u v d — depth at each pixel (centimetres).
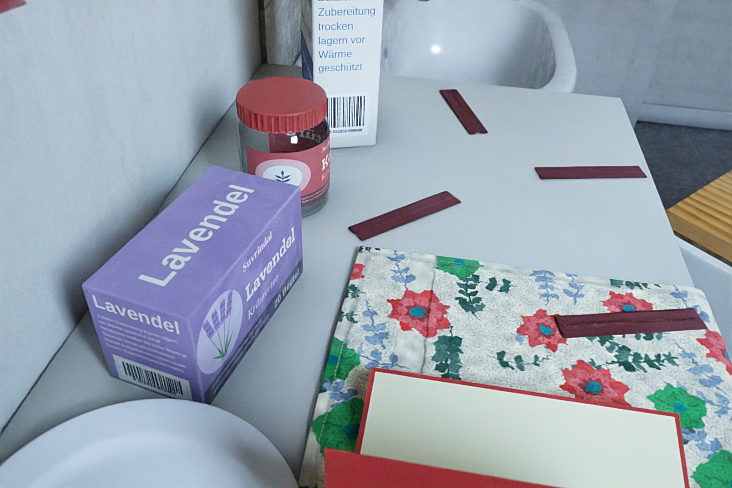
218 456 32.4
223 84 64.1
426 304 43.1
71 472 31.6
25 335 36.2
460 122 65.1
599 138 63.6
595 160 60.1
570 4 226.0
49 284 38.0
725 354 40.5
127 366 36.3
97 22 39.7
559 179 57.2
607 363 39.5
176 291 33.1
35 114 34.7
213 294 33.4
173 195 53.0
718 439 35.1
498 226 51.2
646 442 33.3
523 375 38.5
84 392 36.8
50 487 30.9
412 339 40.5
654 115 264.4
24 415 35.4
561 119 66.6
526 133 63.8
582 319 42.1
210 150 58.9
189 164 57.7
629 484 31.8
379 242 49.0
